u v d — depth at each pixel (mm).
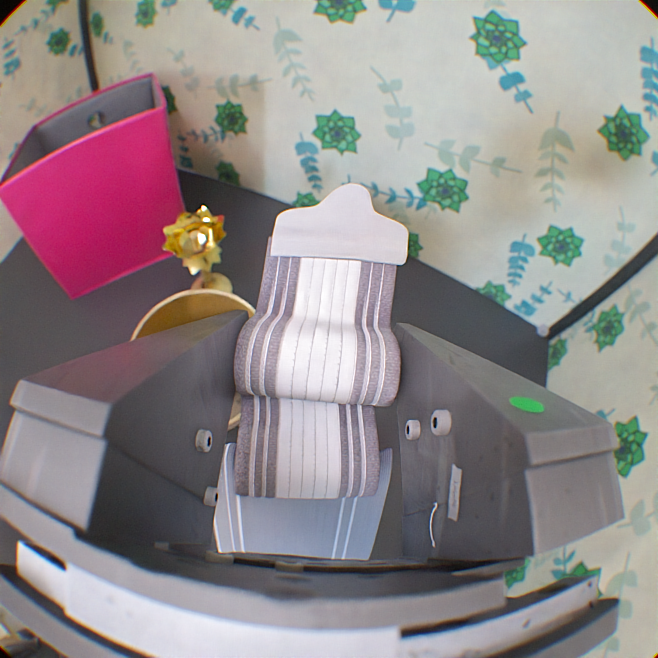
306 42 301
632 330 309
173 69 383
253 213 576
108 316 433
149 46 334
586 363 404
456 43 234
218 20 282
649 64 91
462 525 51
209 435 73
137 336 271
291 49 317
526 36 179
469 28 208
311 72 345
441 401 73
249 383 109
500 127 307
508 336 535
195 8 259
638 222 276
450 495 59
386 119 375
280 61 340
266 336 111
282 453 125
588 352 408
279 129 457
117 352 56
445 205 457
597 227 332
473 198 421
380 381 108
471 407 57
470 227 468
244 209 578
